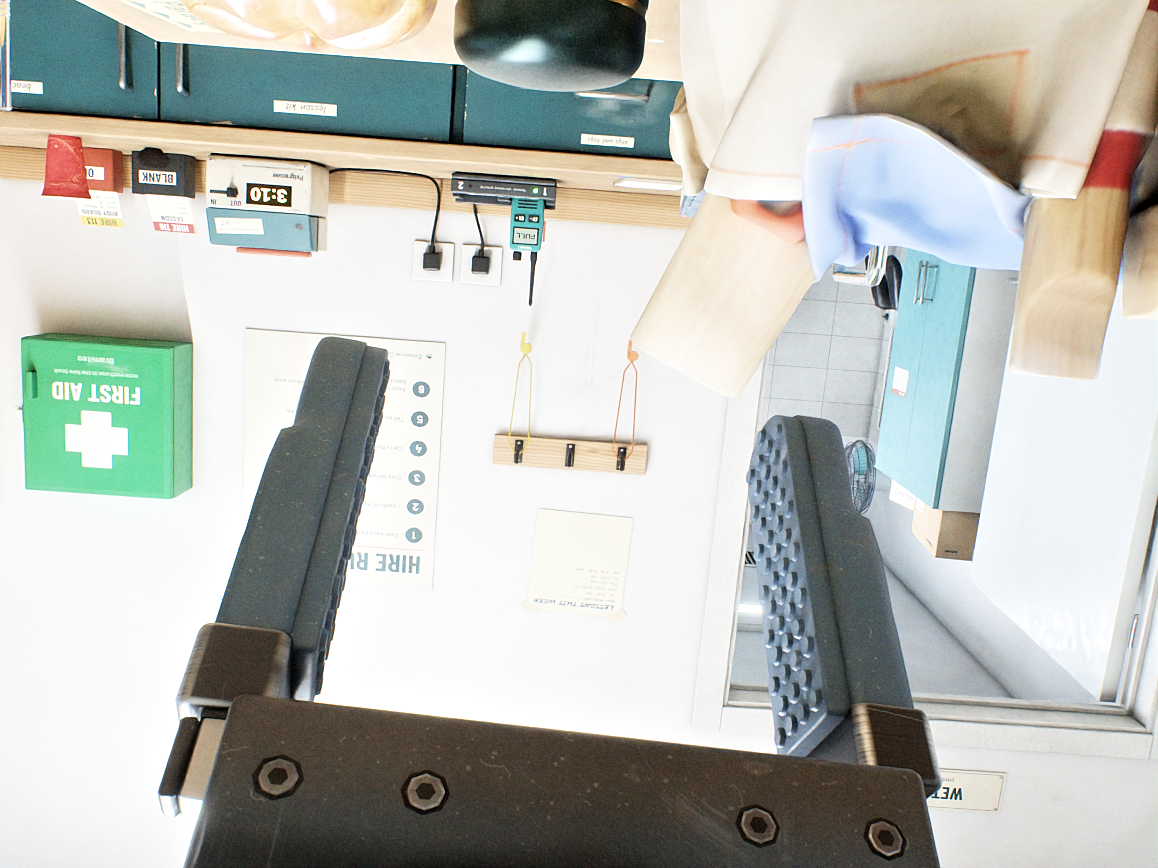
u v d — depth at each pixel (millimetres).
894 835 112
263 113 1670
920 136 219
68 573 2288
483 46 326
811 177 230
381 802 102
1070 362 226
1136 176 229
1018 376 3173
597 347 2187
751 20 236
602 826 105
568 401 2211
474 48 329
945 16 210
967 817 2417
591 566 2285
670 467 2241
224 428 2221
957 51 217
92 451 2108
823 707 132
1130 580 2433
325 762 103
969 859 2440
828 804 113
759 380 2188
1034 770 2393
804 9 216
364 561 2279
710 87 265
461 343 2185
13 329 2176
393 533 2266
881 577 147
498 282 2149
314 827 99
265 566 125
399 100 1666
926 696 2428
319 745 104
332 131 1676
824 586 144
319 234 1955
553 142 1680
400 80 1660
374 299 2165
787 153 236
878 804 114
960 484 3505
